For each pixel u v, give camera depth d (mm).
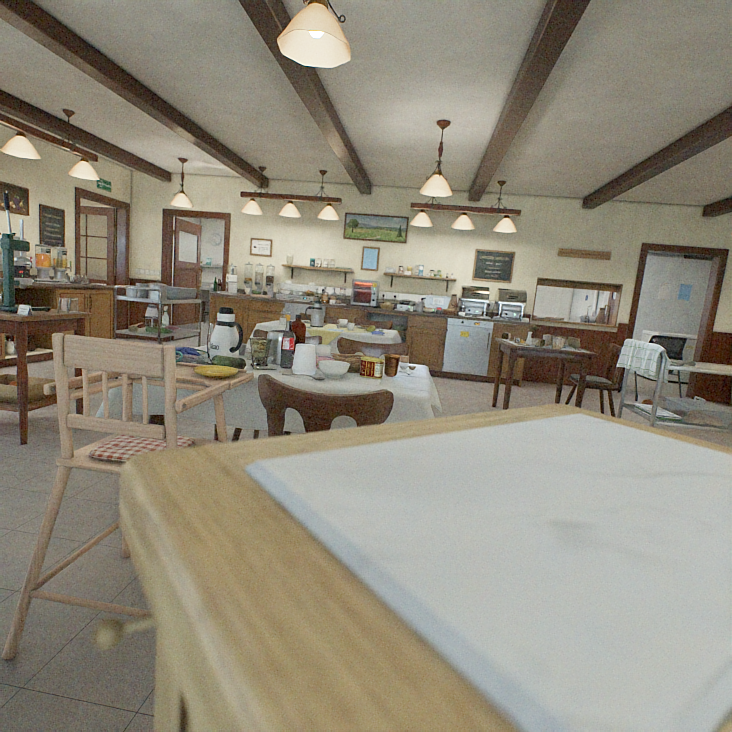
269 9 2509
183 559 294
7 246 2846
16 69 3937
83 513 2158
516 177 5905
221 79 3781
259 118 4607
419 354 6676
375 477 422
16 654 1351
